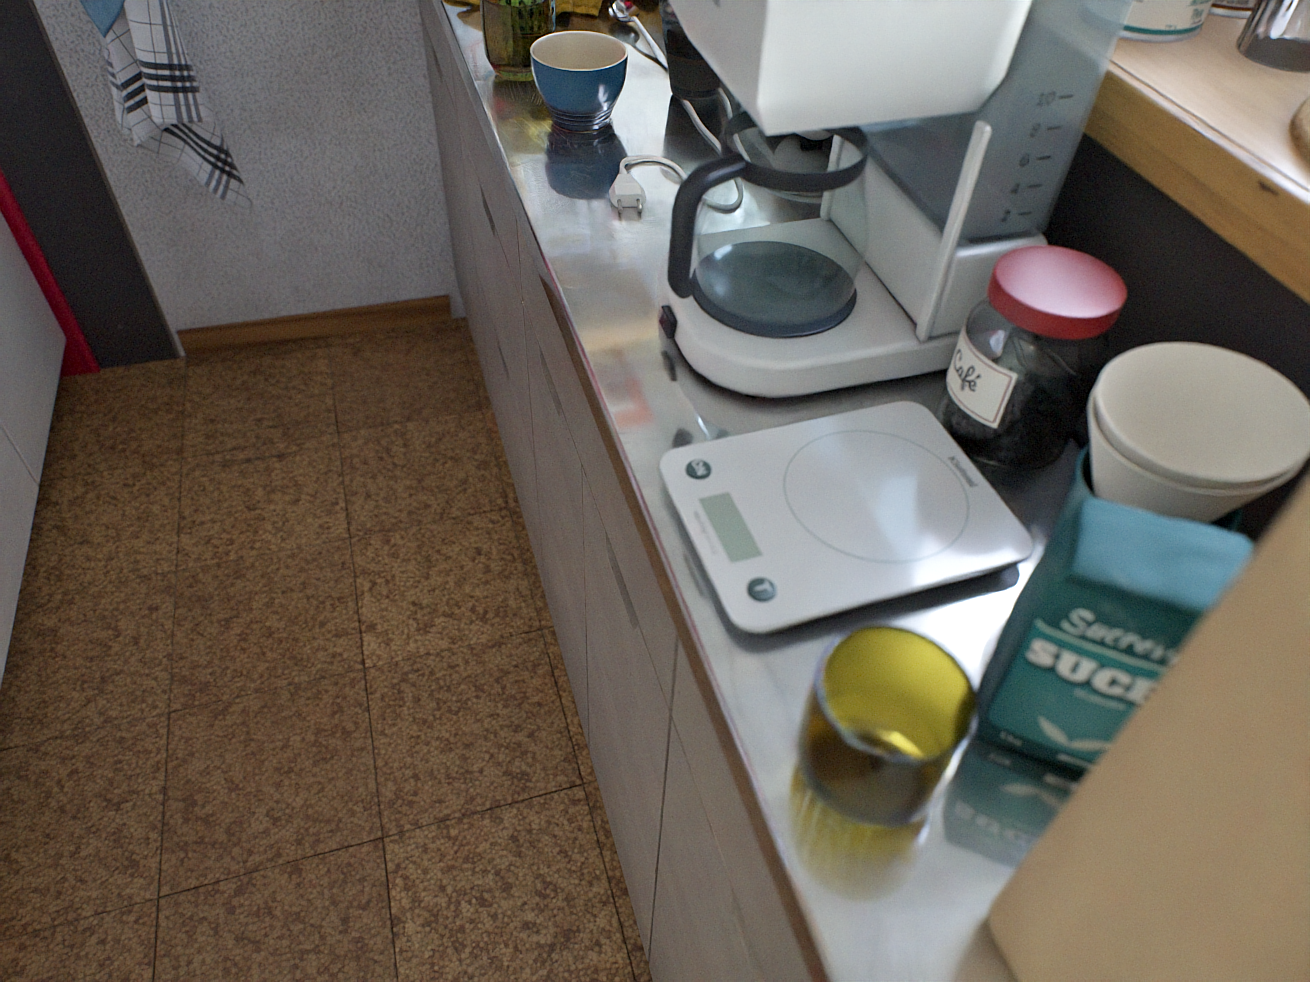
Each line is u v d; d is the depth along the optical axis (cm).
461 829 141.7
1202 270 62.9
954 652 57.3
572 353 80.0
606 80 97.3
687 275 67.8
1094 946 38.2
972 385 65.3
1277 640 26.8
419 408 205.8
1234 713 28.9
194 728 151.6
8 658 159.4
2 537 153.6
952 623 58.8
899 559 60.0
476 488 189.9
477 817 143.0
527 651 163.7
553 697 157.6
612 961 129.8
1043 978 42.3
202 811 142.3
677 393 73.0
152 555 175.4
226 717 153.1
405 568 175.3
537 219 89.7
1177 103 62.1
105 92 174.2
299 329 218.0
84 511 182.1
